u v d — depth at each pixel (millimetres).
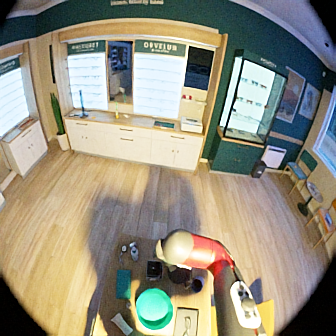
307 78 1650
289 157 2558
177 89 2108
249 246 1495
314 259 1066
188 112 2332
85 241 1378
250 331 102
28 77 1637
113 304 523
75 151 2584
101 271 1170
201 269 721
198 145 2197
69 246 1278
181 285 646
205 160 2802
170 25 1502
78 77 1948
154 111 2328
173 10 1581
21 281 704
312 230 1499
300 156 2300
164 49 1831
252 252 1426
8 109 1466
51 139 2840
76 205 1718
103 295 547
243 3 1351
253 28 1527
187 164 2408
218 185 2354
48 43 1803
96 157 2569
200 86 2056
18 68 1515
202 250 328
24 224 1249
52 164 2229
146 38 1803
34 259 993
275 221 1772
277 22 1351
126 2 1543
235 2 1386
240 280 217
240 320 131
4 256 765
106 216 1687
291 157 2551
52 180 1952
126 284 609
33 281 799
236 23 1548
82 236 1414
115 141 2305
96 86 2171
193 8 1538
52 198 1701
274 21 1362
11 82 1410
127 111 2421
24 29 1325
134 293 589
